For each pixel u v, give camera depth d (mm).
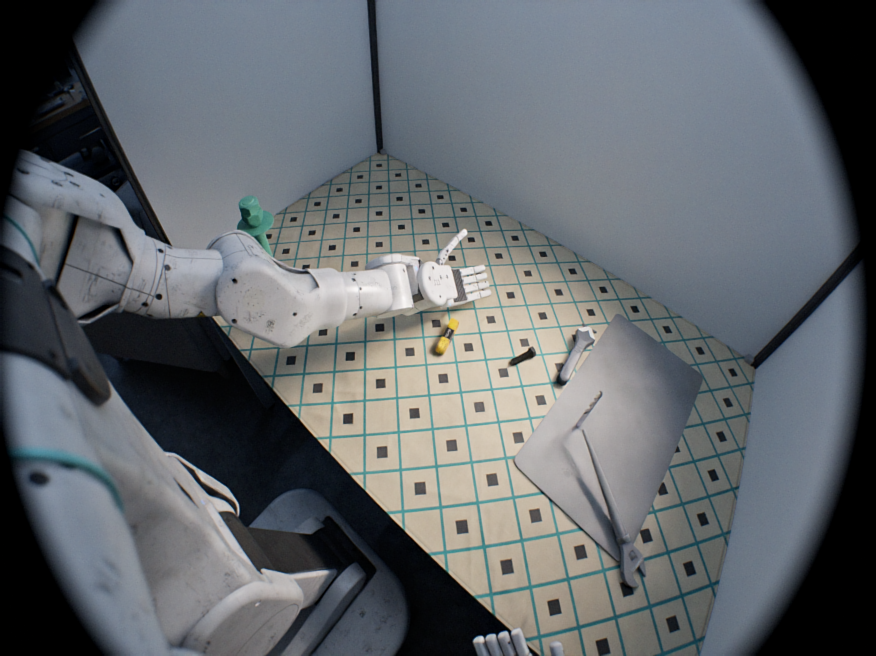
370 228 1139
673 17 611
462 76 1018
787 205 641
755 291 780
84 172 2331
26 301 158
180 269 395
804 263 668
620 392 809
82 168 2371
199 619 303
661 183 816
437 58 1035
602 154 880
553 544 622
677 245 869
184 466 458
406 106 1223
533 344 890
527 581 586
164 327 1231
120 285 344
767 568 468
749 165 659
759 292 774
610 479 689
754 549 524
